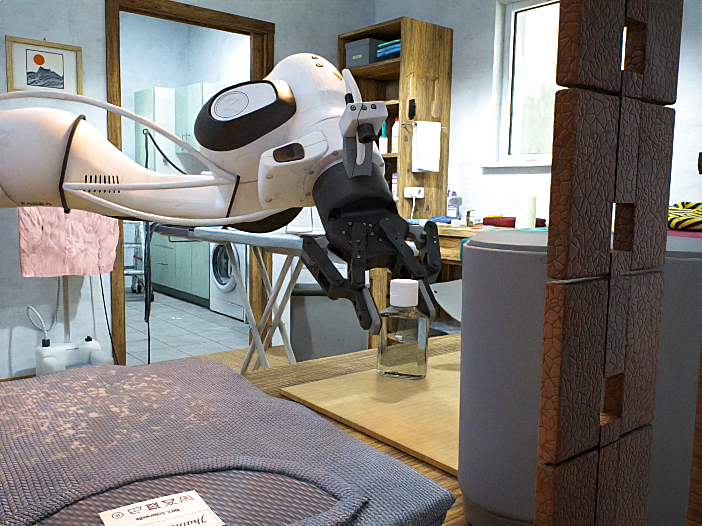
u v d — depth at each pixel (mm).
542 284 269
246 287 5022
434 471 374
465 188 4026
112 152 738
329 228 592
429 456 384
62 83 3316
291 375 565
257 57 4074
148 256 2698
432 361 605
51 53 3268
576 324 85
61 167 680
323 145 618
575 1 78
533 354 274
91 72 3408
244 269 5007
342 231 591
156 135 6319
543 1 3616
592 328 87
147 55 6693
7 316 3266
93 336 3551
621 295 91
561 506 87
